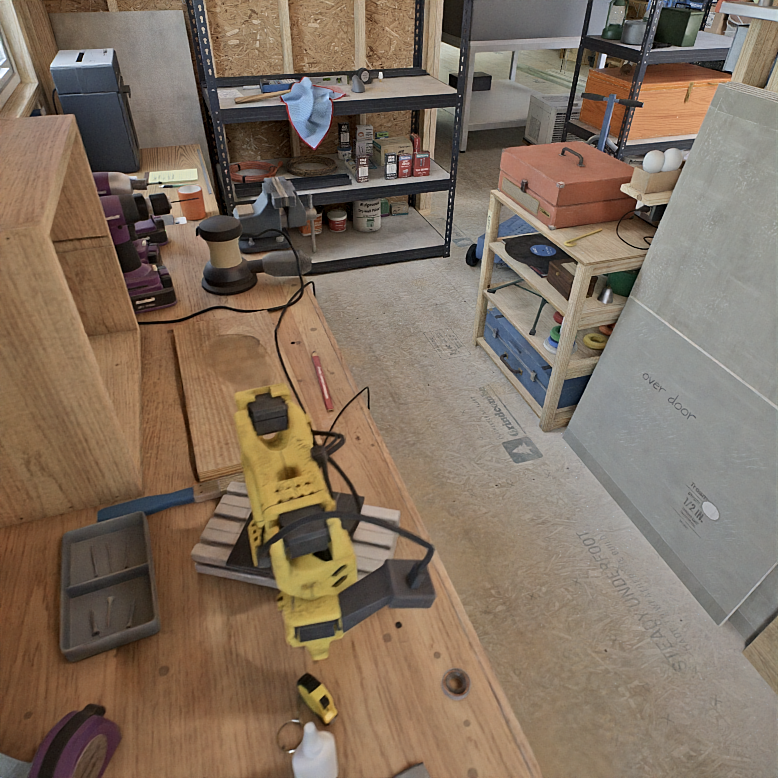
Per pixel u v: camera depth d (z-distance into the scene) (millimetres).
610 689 1497
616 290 2050
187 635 661
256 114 2624
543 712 1450
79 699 605
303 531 424
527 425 2279
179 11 2797
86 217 967
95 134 2192
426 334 2773
